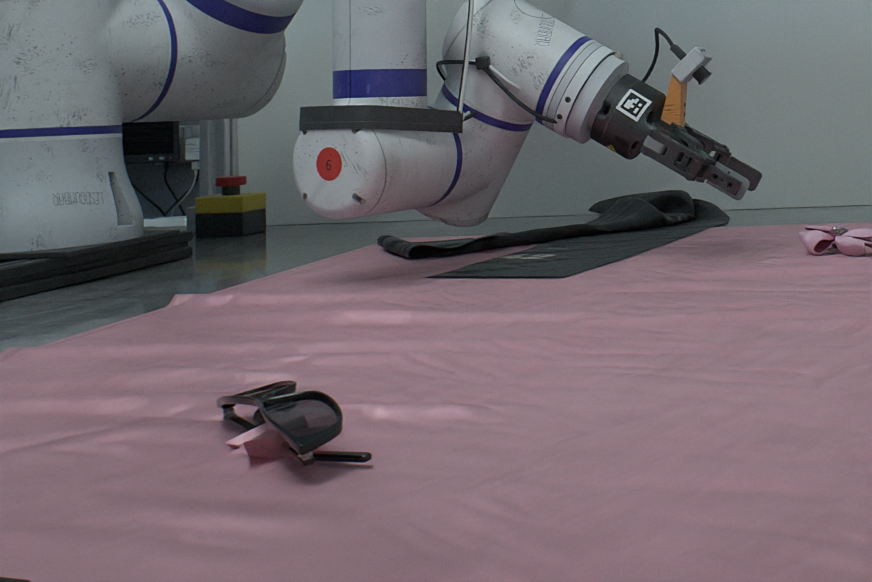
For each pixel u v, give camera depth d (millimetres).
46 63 1211
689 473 491
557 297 974
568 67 1184
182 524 454
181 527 451
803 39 1742
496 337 810
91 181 1228
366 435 571
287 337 842
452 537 428
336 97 1120
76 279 1190
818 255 1169
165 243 1349
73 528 453
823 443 526
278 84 1487
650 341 774
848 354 709
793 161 1730
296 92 1803
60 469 535
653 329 815
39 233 1177
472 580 388
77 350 806
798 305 888
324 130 1087
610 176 1752
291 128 1800
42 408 647
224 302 1010
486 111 1202
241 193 1700
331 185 1080
